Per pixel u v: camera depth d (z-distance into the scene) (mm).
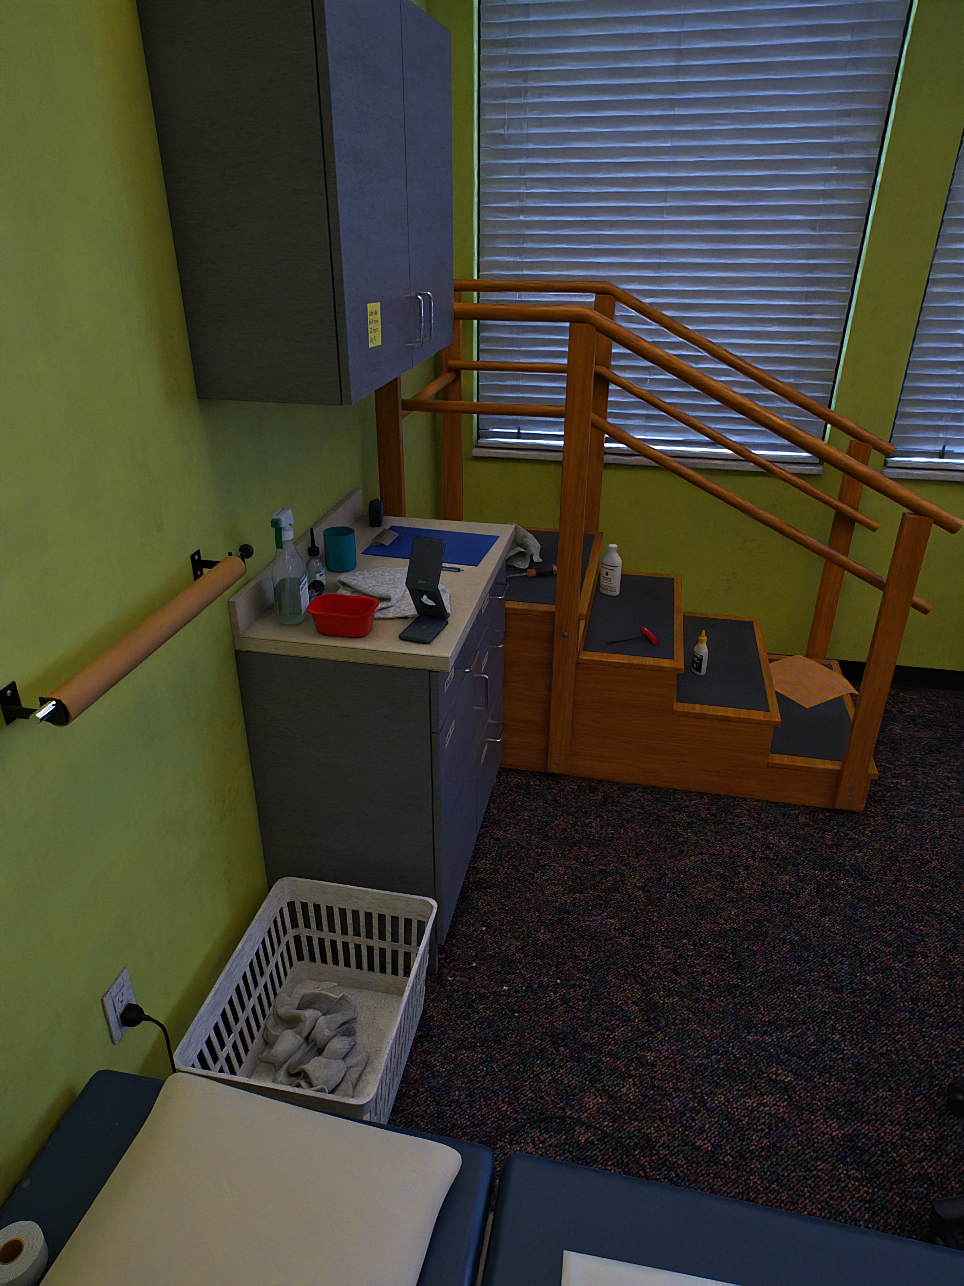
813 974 2152
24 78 1114
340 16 1332
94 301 1280
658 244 2933
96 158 1259
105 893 1451
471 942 2237
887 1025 2023
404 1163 1177
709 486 2374
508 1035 1989
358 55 1417
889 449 2935
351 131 1415
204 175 1409
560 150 2862
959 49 2526
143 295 1397
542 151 2875
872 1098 1860
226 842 1880
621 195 2885
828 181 2755
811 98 2668
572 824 2663
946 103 2585
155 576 1504
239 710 1879
